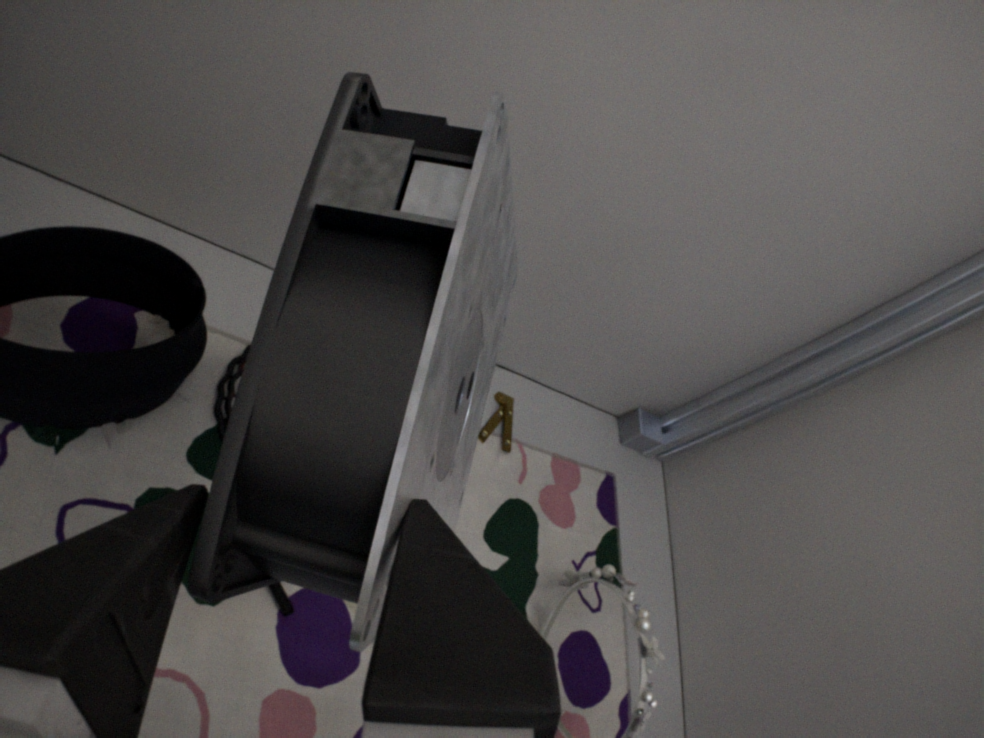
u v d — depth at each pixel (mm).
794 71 366
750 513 660
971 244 484
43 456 370
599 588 633
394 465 117
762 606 607
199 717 365
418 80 389
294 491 122
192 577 116
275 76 384
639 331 619
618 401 740
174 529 116
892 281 535
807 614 563
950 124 382
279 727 392
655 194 467
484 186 135
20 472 357
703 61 367
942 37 327
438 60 376
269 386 122
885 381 577
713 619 649
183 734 354
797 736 521
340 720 422
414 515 127
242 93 394
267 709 393
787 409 665
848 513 566
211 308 496
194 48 362
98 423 396
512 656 85
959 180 425
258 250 529
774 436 668
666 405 745
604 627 614
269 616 424
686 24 346
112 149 429
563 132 422
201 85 386
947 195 440
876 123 392
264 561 136
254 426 121
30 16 327
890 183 437
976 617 431
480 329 181
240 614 413
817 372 605
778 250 512
